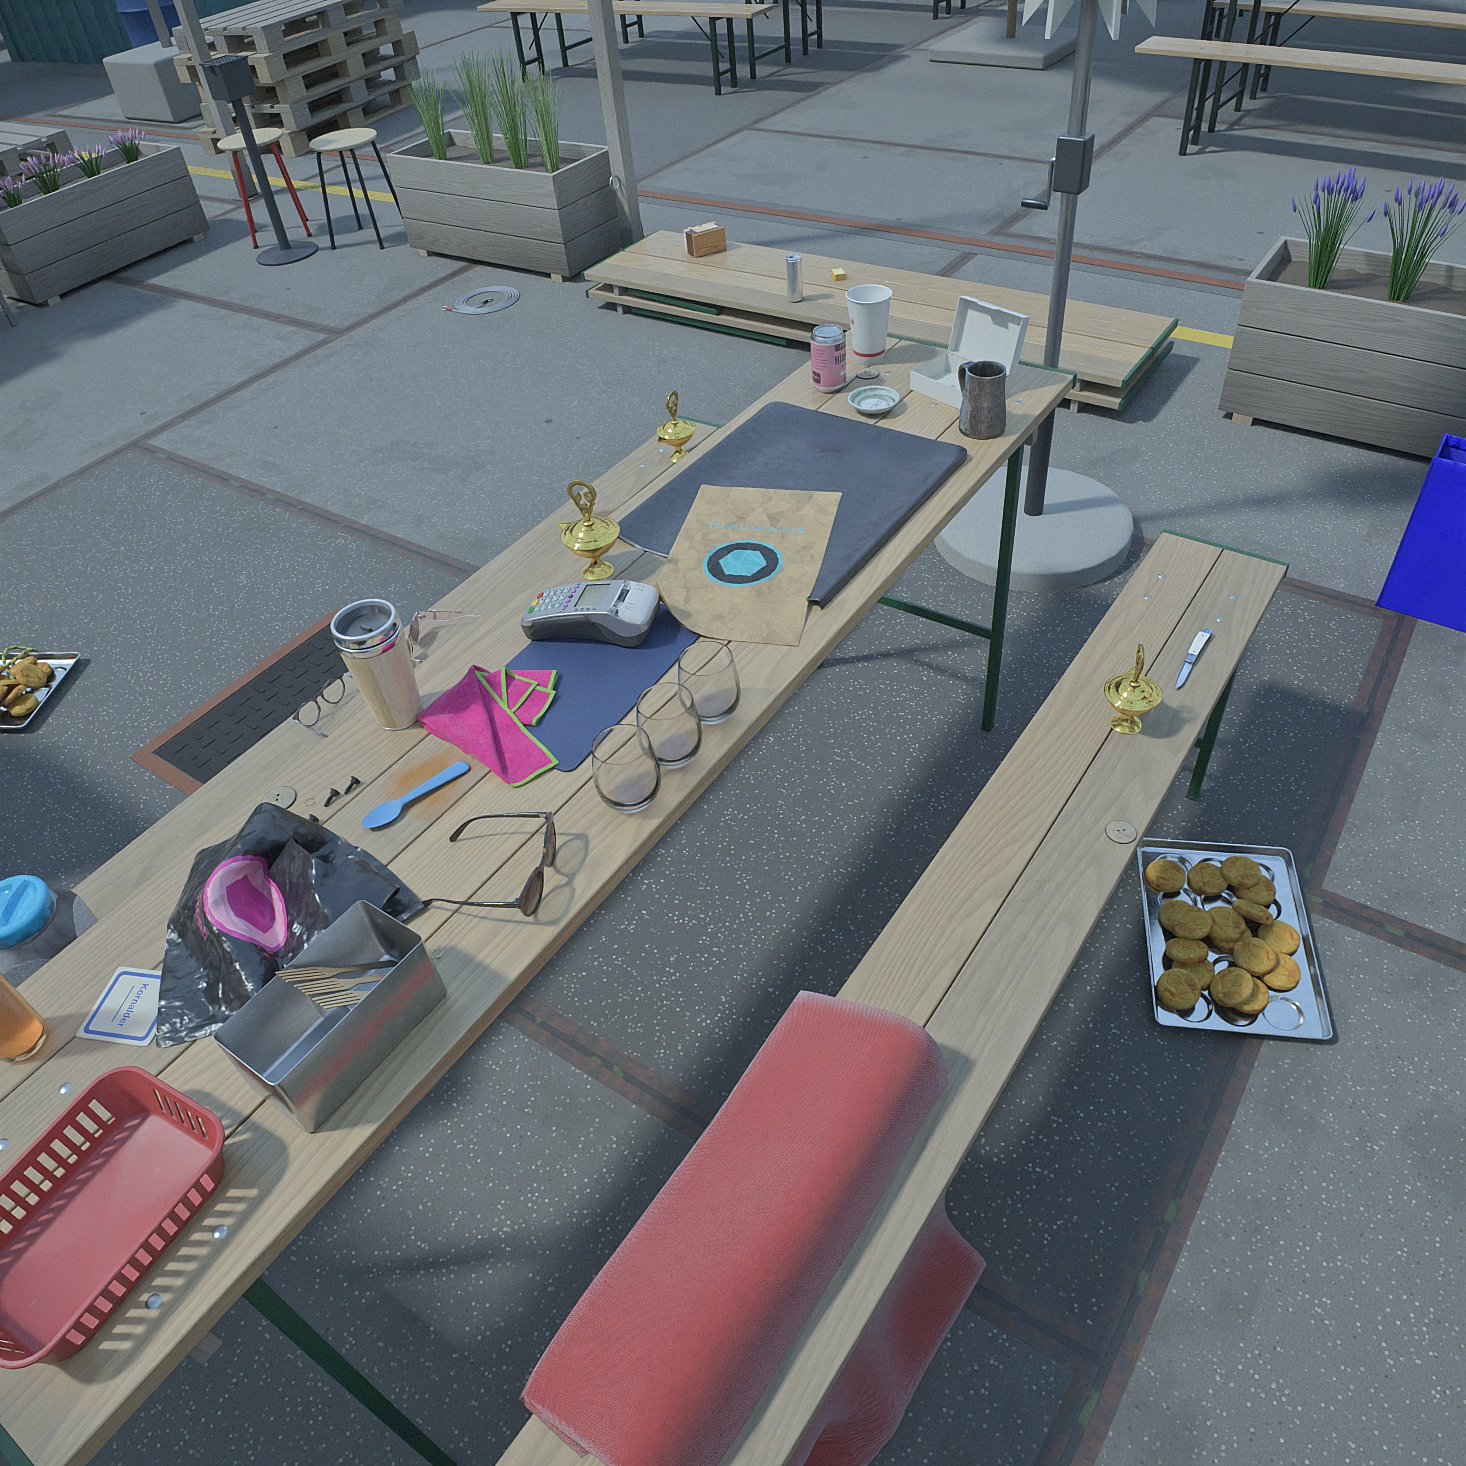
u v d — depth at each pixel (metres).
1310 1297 1.590
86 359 4.563
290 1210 1.026
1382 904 2.081
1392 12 5.388
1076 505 3.011
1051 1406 1.520
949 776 2.419
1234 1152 1.761
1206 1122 1.803
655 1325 1.132
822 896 2.210
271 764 1.926
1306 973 1.978
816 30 7.399
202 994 1.212
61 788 2.622
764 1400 1.144
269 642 2.980
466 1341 1.647
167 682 2.890
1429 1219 1.653
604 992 2.086
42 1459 0.879
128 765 2.663
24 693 2.909
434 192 4.793
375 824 1.374
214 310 4.829
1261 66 5.838
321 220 5.626
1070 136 2.331
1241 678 2.570
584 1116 1.905
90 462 3.860
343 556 3.261
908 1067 1.317
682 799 1.377
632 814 1.362
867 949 2.109
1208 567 2.120
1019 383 2.090
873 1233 1.262
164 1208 1.033
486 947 1.233
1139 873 2.153
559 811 1.376
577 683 1.545
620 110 4.358
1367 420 3.178
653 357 4.071
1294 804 2.280
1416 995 1.935
